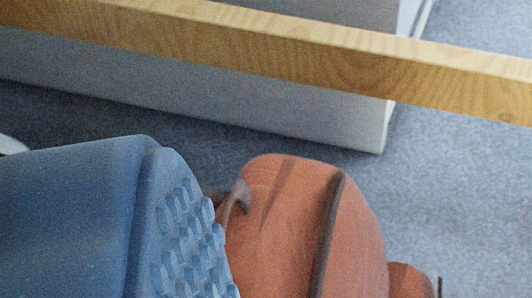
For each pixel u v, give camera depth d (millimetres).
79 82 1372
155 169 98
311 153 1349
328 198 871
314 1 1062
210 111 1354
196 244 107
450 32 1437
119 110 1391
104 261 83
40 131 1378
